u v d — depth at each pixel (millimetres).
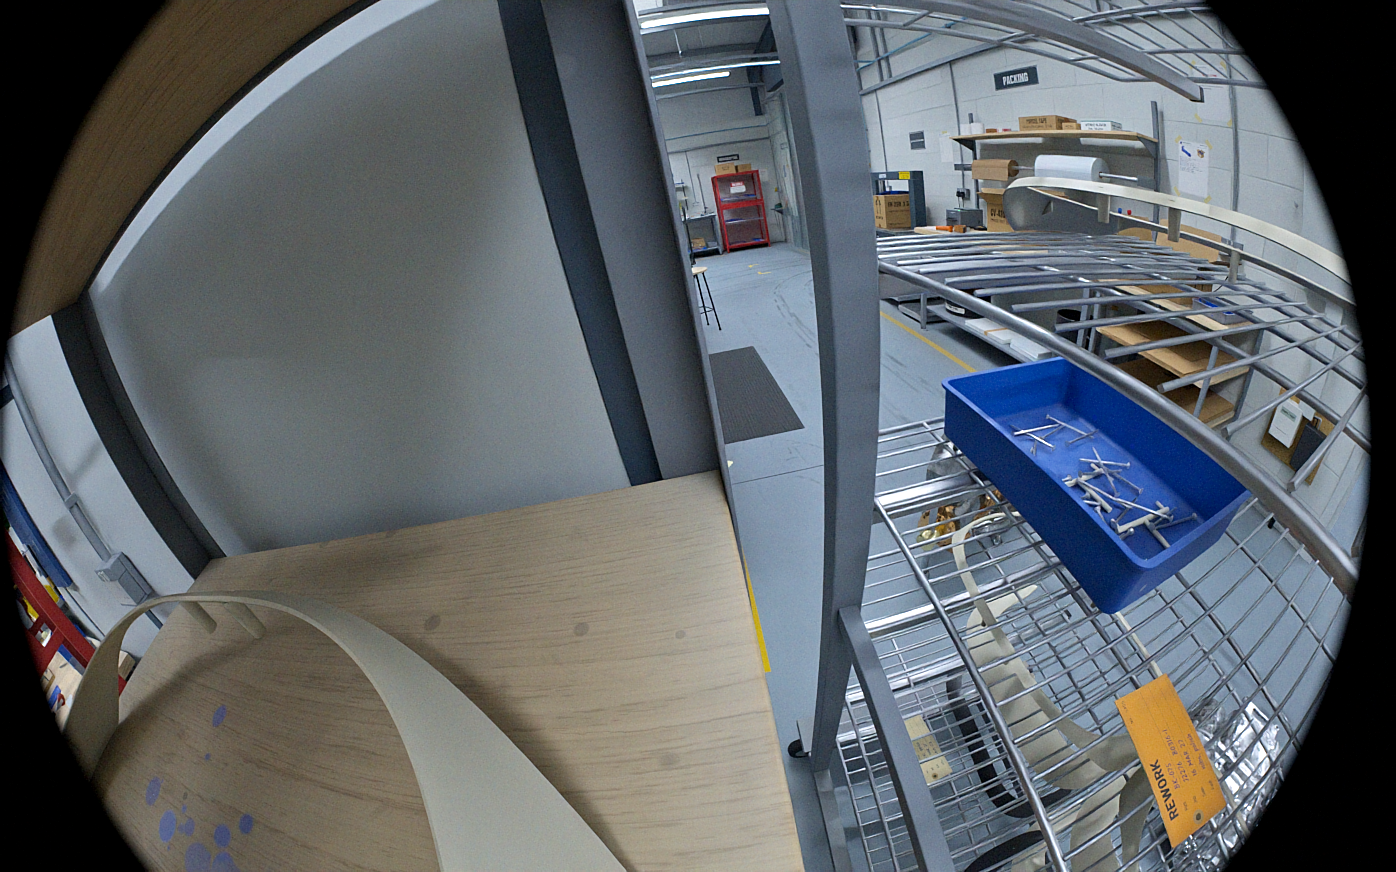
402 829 93
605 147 155
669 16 2912
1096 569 233
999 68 1940
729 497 213
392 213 178
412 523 285
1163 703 149
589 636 162
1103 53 169
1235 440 1090
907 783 288
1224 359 1005
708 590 172
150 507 203
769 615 1488
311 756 114
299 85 126
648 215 172
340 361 216
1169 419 87
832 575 448
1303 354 579
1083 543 248
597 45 130
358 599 198
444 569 211
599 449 262
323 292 193
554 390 240
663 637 156
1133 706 161
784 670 1289
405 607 189
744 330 4161
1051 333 144
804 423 2526
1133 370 1537
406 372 225
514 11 130
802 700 1184
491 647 163
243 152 135
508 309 214
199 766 93
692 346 206
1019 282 291
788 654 1336
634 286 189
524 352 227
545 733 127
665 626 161
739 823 94
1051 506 286
